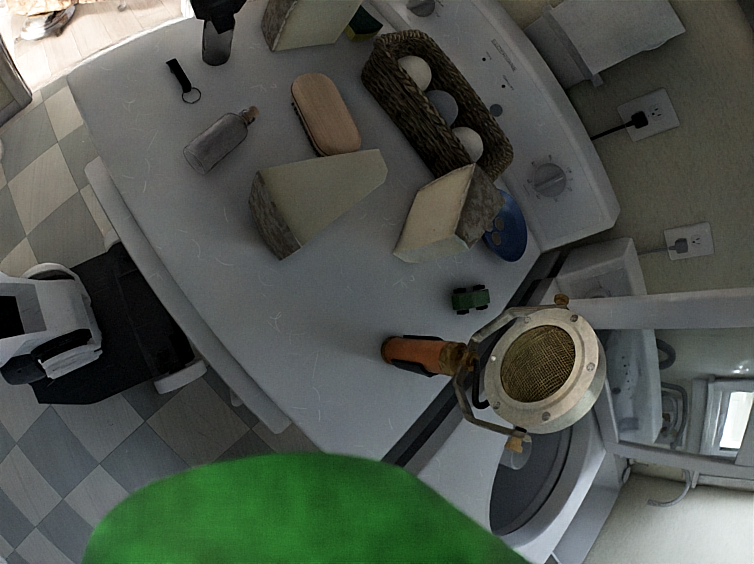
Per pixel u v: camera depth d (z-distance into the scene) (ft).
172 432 3.187
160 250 0.906
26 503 1.851
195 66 0.972
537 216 1.766
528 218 1.818
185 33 0.943
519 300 2.007
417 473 1.288
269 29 1.046
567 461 2.257
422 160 1.466
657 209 1.612
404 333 1.321
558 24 1.193
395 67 1.117
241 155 1.059
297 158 1.164
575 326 0.609
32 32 1.836
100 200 1.101
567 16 1.119
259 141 1.094
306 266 1.147
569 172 1.492
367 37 1.371
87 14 2.508
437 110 1.289
